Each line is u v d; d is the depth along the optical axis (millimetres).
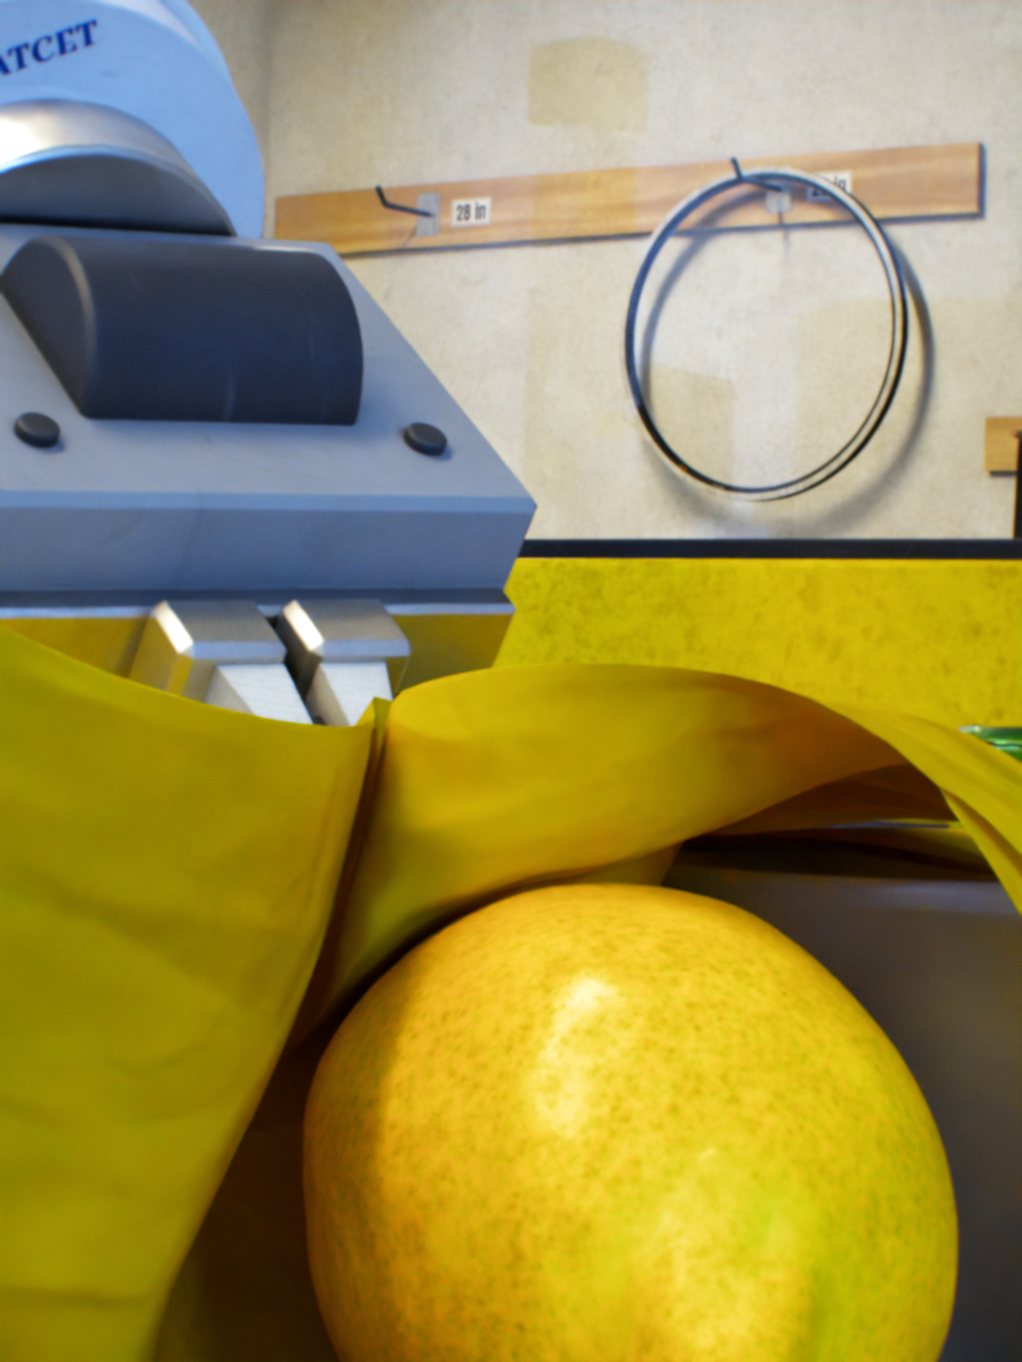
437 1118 341
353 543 445
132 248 444
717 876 430
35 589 422
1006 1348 426
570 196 5927
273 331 447
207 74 502
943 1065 415
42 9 480
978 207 5438
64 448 425
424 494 448
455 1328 335
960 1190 417
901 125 5546
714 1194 328
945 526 5480
